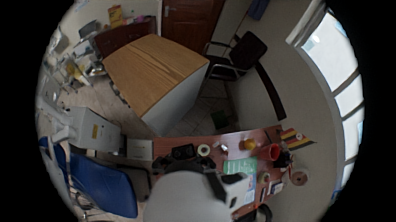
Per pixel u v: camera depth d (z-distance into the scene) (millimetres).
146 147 842
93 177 274
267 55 716
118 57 498
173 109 730
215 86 1602
